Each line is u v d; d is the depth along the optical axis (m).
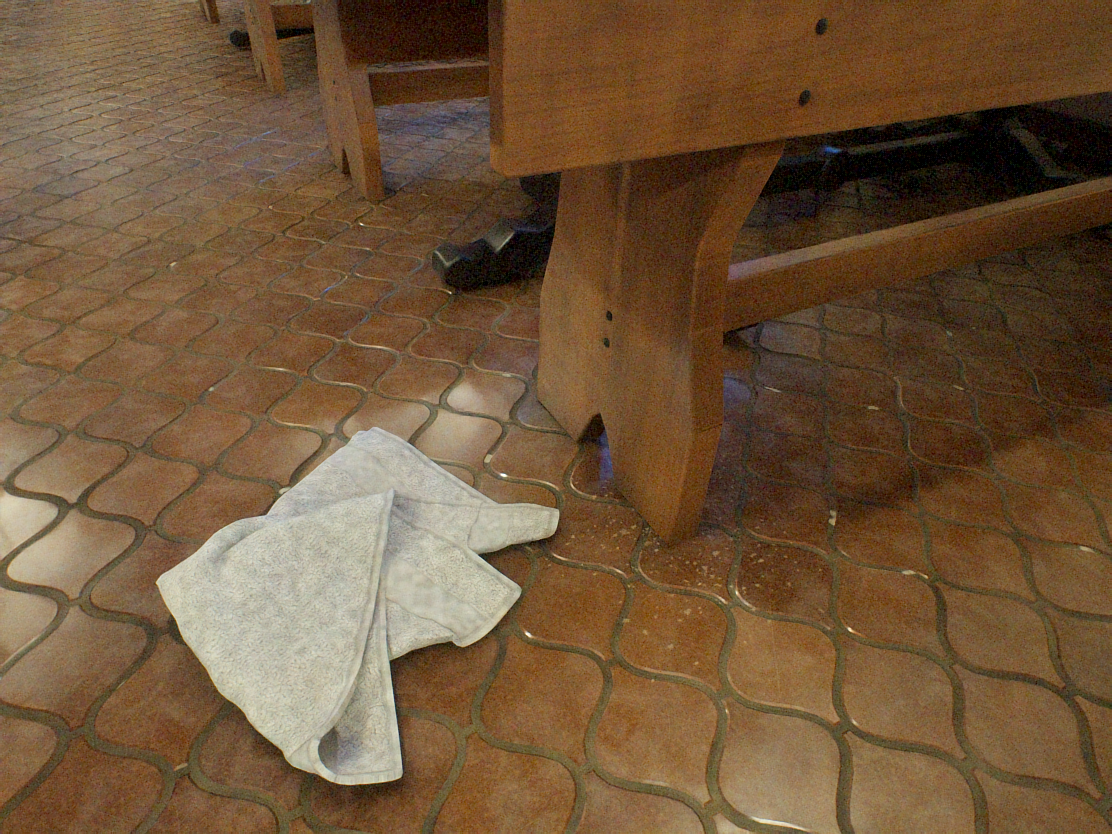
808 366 0.847
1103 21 0.471
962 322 0.950
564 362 0.685
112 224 1.093
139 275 0.963
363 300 0.932
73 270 0.967
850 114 0.403
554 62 0.299
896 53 0.394
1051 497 0.677
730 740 0.471
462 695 0.489
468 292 0.962
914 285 1.035
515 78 0.295
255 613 0.494
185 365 0.796
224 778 0.438
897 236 0.713
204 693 0.482
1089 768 0.467
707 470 0.566
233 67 1.972
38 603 0.535
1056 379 0.846
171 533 0.597
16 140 1.397
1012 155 1.301
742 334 0.901
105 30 2.321
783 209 1.262
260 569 0.513
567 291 0.640
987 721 0.489
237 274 0.977
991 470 0.706
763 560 0.598
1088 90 0.508
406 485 0.645
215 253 1.027
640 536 0.616
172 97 1.695
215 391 0.759
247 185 1.253
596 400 0.648
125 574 0.560
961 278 1.061
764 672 0.513
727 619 0.550
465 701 0.485
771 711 0.490
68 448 0.676
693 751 0.464
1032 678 0.519
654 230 0.501
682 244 0.478
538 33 0.289
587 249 0.589
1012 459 0.721
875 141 1.541
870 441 0.735
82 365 0.790
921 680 0.513
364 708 0.473
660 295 0.516
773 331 0.910
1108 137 1.496
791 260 0.657
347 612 0.516
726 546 0.609
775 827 0.429
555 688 0.496
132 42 2.186
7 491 0.629
